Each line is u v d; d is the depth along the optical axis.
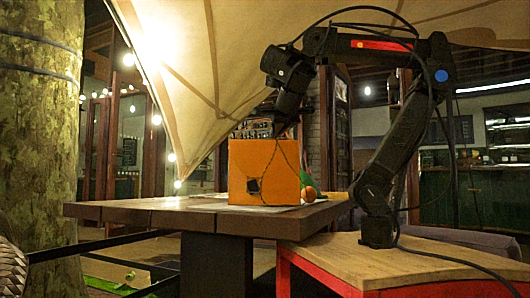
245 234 0.582
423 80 0.541
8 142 1.347
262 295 1.010
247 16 1.684
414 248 0.526
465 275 0.402
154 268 1.799
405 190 4.297
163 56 1.775
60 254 1.048
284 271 0.642
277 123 0.659
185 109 2.296
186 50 1.783
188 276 0.960
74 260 1.458
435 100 0.548
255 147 0.786
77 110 1.631
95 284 2.218
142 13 1.486
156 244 3.770
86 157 5.130
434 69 0.526
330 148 3.489
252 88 2.492
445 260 0.440
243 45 1.908
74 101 1.585
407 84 3.030
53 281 1.376
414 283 0.378
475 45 2.349
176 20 1.574
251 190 0.763
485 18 2.093
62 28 1.525
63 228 1.440
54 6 1.506
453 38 2.362
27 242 1.328
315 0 1.707
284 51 0.603
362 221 0.556
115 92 3.936
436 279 0.388
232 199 0.764
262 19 1.743
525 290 0.425
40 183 1.391
